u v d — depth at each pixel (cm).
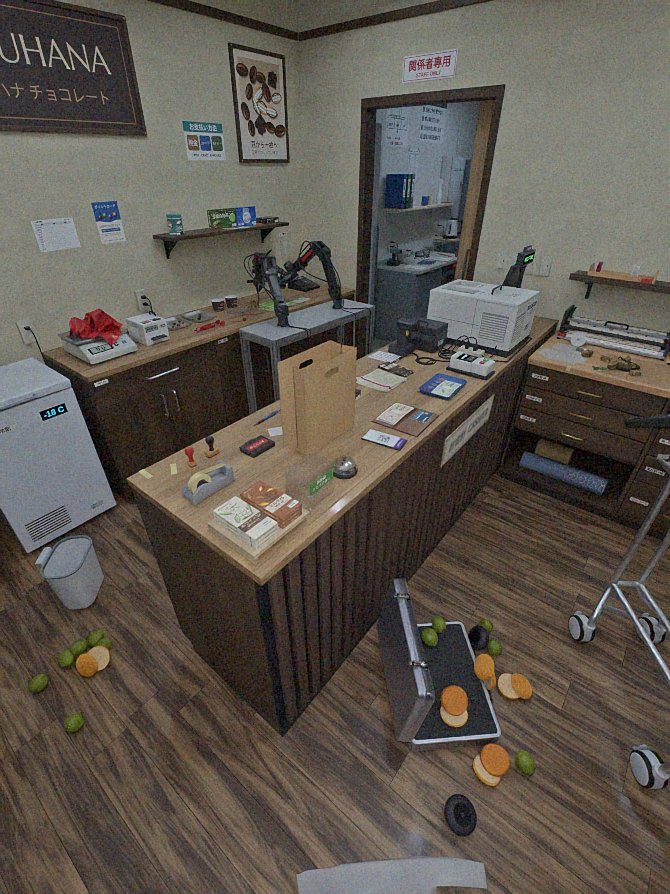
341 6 260.4
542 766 141.1
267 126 291.0
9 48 178.5
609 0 188.5
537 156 232.8
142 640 180.3
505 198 252.0
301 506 109.8
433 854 122.7
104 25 201.2
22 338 222.6
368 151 295.3
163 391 241.2
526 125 229.6
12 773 139.2
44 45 187.1
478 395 183.2
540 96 220.2
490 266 274.7
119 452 232.9
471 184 272.2
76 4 191.2
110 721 153.3
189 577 132.9
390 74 260.8
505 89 228.2
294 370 125.8
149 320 239.0
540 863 120.5
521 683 159.0
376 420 156.9
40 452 204.6
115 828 127.6
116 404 221.7
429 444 156.4
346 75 277.6
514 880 117.6
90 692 162.0
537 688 162.9
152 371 231.4
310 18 275.3
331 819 129.8
